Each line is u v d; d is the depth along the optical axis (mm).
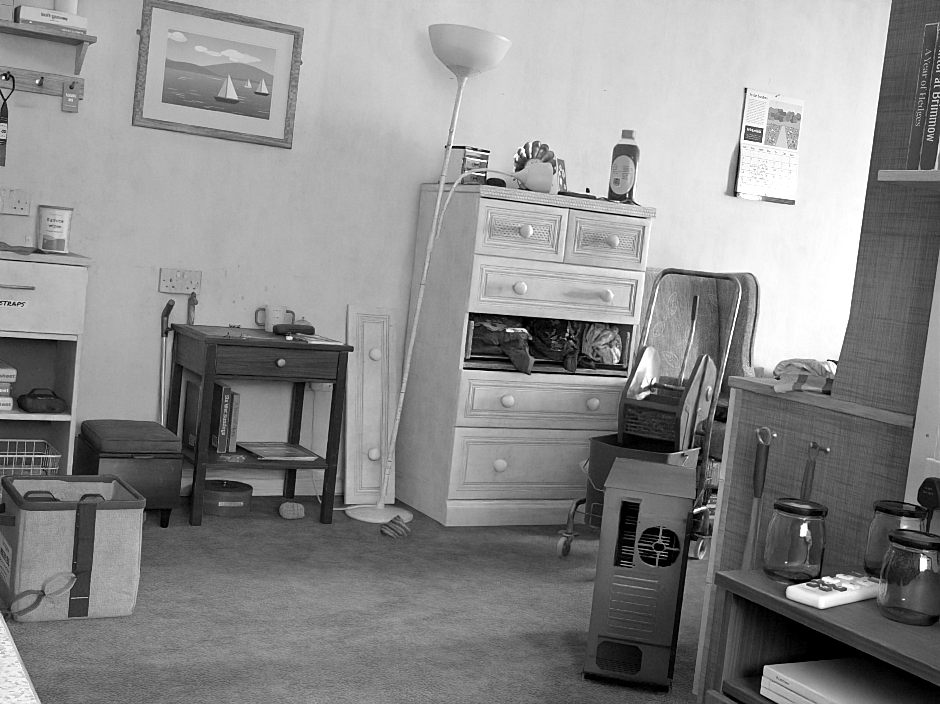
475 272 4381
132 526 3059
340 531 4206
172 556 3680
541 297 4526
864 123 5830
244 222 4475
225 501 4231
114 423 4070
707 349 5250
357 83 4610
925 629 1737
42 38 4042
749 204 5567
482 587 3705
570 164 5094
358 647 3050
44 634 2905
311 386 4622
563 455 4663
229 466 4100
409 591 3580
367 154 4666
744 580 1904
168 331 4336
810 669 1880
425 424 4633
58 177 4152
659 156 5300
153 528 3980
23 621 2963
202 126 4350
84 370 4275
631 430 4350
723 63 5396
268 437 4626
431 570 3834
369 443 4685
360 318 4710
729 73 5418
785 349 5781
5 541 3060
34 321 3811
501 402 4475
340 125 4600
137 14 4204
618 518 2915
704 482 4281
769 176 5572
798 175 5680
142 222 4303
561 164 4674
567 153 5081
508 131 4937
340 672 2864
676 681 3051
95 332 4276
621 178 4709
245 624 3132
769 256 5662
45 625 2967
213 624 3106
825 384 2565
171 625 3064
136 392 4370
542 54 4965
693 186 5406
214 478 4536
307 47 4501
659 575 2906
